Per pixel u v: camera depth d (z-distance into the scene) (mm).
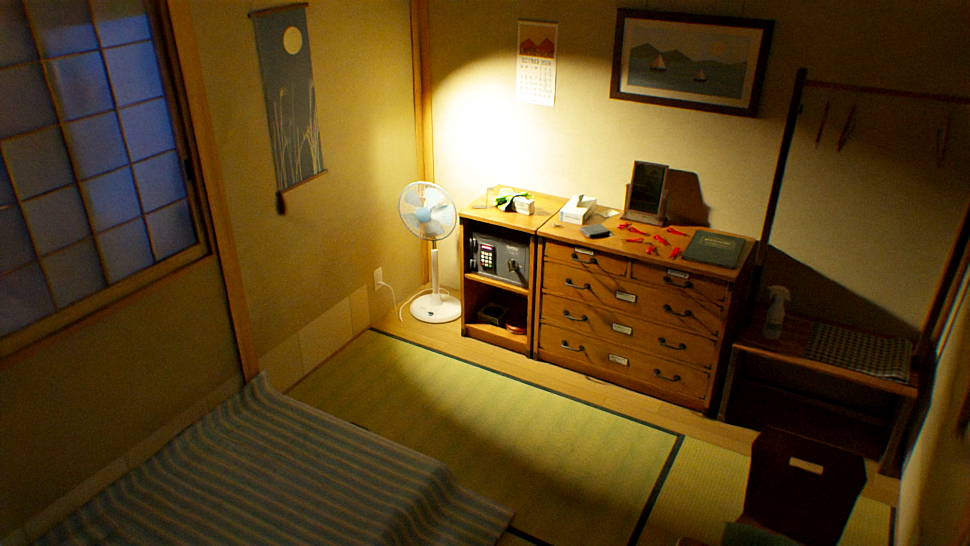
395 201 3885
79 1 2186
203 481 2803
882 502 2841
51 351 2341
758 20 2841
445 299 4133
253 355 3175
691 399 3292
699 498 2860
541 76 3439
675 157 3279
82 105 2273
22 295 2254
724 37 2941
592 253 3221
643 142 3326
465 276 3673
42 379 2337
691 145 3217
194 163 2651
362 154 3528
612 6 3129
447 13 3555
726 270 2964
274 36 2842
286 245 3205
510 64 3500
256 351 3204
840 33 2738
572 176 3593
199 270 2801
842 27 2726
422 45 3695
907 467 2878
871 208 2950
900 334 3110
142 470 2767
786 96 2930
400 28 3548
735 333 3510
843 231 3045
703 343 3133
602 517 2775
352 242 3633
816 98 2876
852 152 2895
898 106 2745
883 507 2819
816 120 2911
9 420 2274
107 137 2374
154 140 2532
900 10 2612
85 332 2432
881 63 2712
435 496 2771
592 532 2712
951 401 2082
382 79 3521
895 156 2823
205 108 2623
